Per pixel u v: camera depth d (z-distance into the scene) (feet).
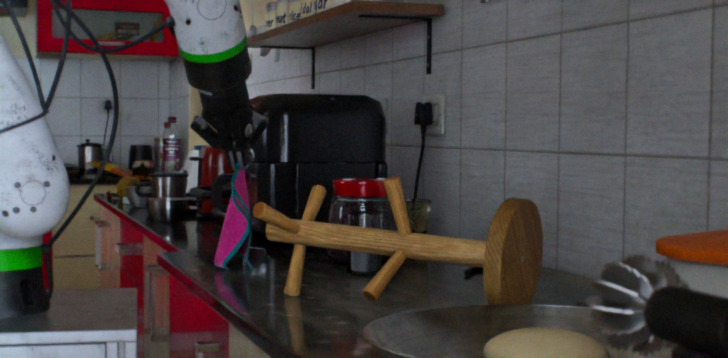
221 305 4.842
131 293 5.740
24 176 4.449
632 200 5.243
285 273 5.780
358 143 7.304
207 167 9.287
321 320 4.353
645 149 5.135
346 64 9.455
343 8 7.375
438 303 4.809
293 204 7.183
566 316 3.689
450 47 7.307
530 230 4.461
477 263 4.458
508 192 6.504
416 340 3.493
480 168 6.875
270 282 5.433
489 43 6.734
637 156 5.199
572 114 5.778
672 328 1.715
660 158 5.020
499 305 3.743
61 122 18.404
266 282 5.431
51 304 5.359
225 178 7.419
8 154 4.416
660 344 1.818
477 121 6.911
